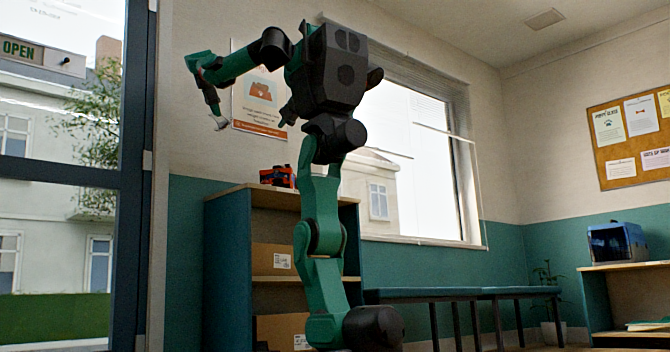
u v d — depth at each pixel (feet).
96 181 7.181
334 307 6.113
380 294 8.283
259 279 7.187
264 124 9.394
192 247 7.947
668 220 12.671
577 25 14.118
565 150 14.705
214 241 7.812
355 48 6.581
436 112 13.153
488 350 12.728
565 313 14.137
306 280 6.409
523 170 15.530
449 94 14.748
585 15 13.637
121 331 6.999
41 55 7.074
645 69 13.478
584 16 13.683
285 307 8.815
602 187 13.827
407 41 13.264
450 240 13.304
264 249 7.586
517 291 11.266
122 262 7.194
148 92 7.991
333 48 6.365
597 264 12.271
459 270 12.739
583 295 12.390
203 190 8.280
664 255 12.638
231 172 8.718
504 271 14.196
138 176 7.604
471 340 12.429
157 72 8.136
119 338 6.964
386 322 5.305
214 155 8.559
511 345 13.608
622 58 13.921
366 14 12.287
